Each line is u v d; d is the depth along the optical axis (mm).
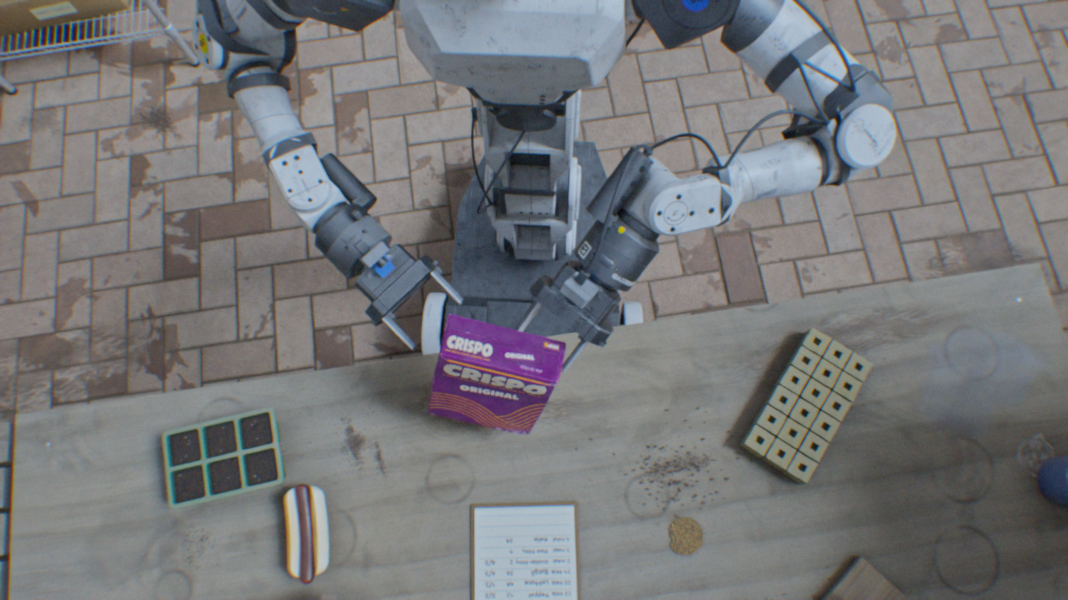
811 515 1172
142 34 2447
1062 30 2411
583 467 1198
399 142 2317
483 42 849
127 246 2233
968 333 1253
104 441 1219
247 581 1154
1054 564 1144
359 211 1046
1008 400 1219
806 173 921
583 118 2334
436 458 1205
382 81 2382
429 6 825
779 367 1241
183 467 1151
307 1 849
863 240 2208
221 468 1156
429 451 1209
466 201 2071
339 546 1168
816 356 1207
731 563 1153
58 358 2130
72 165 2312
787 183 923
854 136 889
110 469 1206
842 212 2231
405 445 1212
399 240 2224
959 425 1209
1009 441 1200
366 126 2336
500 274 2008
